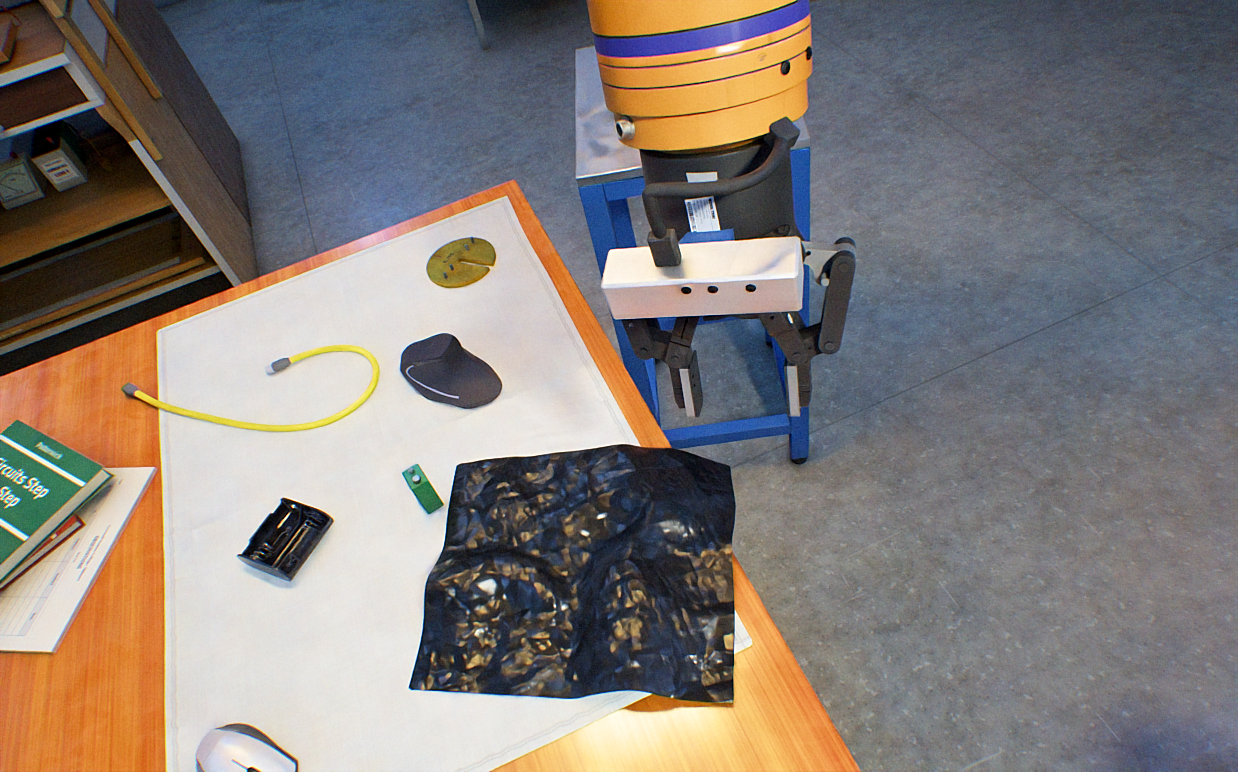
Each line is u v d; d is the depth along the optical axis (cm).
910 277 192.7
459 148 265.2
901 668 135.6
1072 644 133.3
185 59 266.2
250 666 70.8
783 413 173.7
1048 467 154.6
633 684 61.3
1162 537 142.0
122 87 189.1
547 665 65.7
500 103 279.2
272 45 344.1
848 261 41.2
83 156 216.0
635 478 74.3
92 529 83.7
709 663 63.6
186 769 65.8
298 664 70.1
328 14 354.9
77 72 166.5
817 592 146.7
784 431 156.1
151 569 79.6
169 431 91.6
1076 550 143.3
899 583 145.1
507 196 109.5
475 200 110.3
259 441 88.2
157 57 232.0
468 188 249.4
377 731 65.1
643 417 81.0
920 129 228.7
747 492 162.7
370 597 73.2
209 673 71.1
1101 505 147.8
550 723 63.1
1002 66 241.2
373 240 108.5
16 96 165.4
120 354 102.3
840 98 245.4
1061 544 144.4
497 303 95.8
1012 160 213.3
